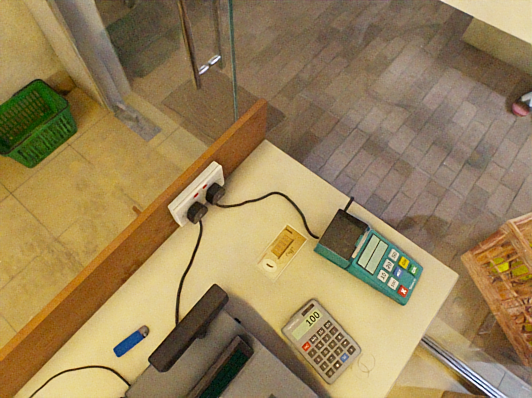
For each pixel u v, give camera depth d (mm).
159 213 753
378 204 1897
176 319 784
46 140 2090
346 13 2505
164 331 783
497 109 2146
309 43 2388
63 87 2190
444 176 1961
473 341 1610
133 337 767
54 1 1487
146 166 2012
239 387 646
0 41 1750
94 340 777
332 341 753
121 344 761
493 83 2230
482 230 1829
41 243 1833
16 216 1897
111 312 801
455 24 2451
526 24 476
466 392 1525
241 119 819
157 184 1964
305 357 743
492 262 1553
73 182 1977
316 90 2220
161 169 2003
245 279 828
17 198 1941
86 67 1866
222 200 911
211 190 806
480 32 2271
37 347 686
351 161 2008
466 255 1709
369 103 2174
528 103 2088
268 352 671
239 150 890
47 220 1885
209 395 612
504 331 1618
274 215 893
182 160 2025
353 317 789
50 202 1928
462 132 2080
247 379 652
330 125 2110
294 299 808
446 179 1953
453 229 1833
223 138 798
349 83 2241
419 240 1812
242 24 2470
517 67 2272
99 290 749
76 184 1971
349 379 738
